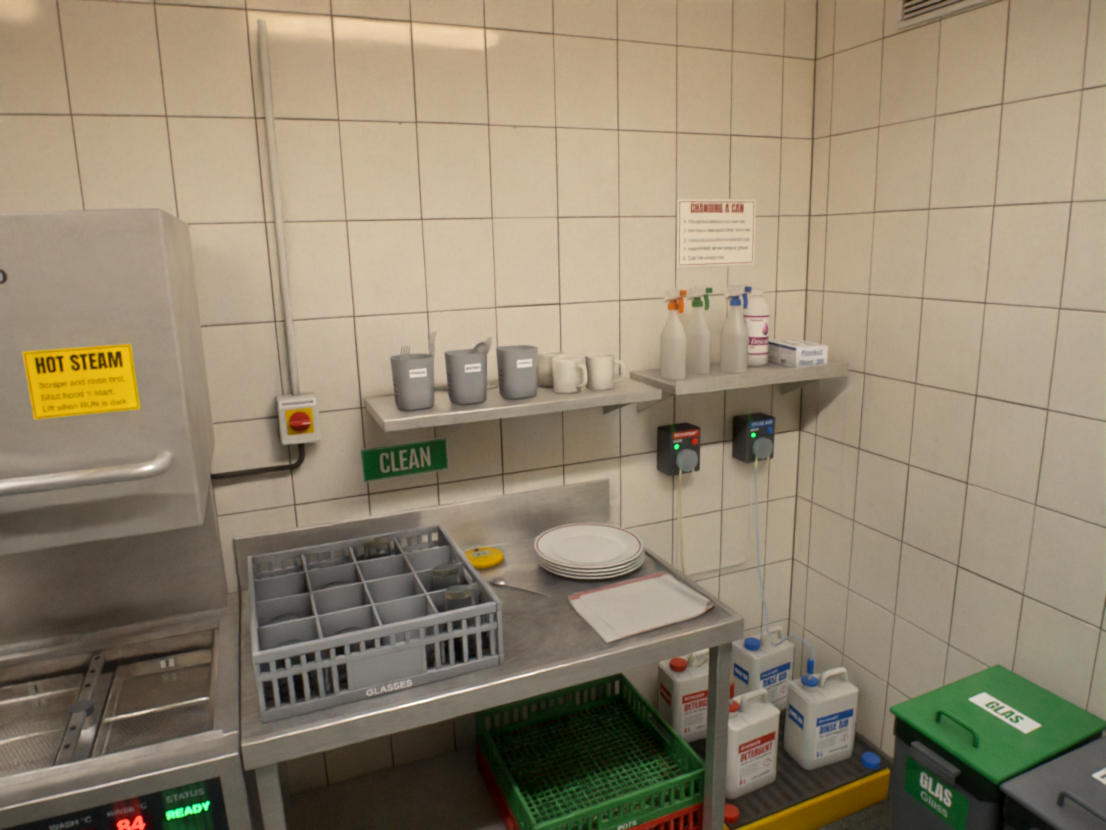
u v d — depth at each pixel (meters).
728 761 2.112
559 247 2.120
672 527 2.472
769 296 2.442
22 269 1.052
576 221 2.124
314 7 1.752
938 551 2.101
